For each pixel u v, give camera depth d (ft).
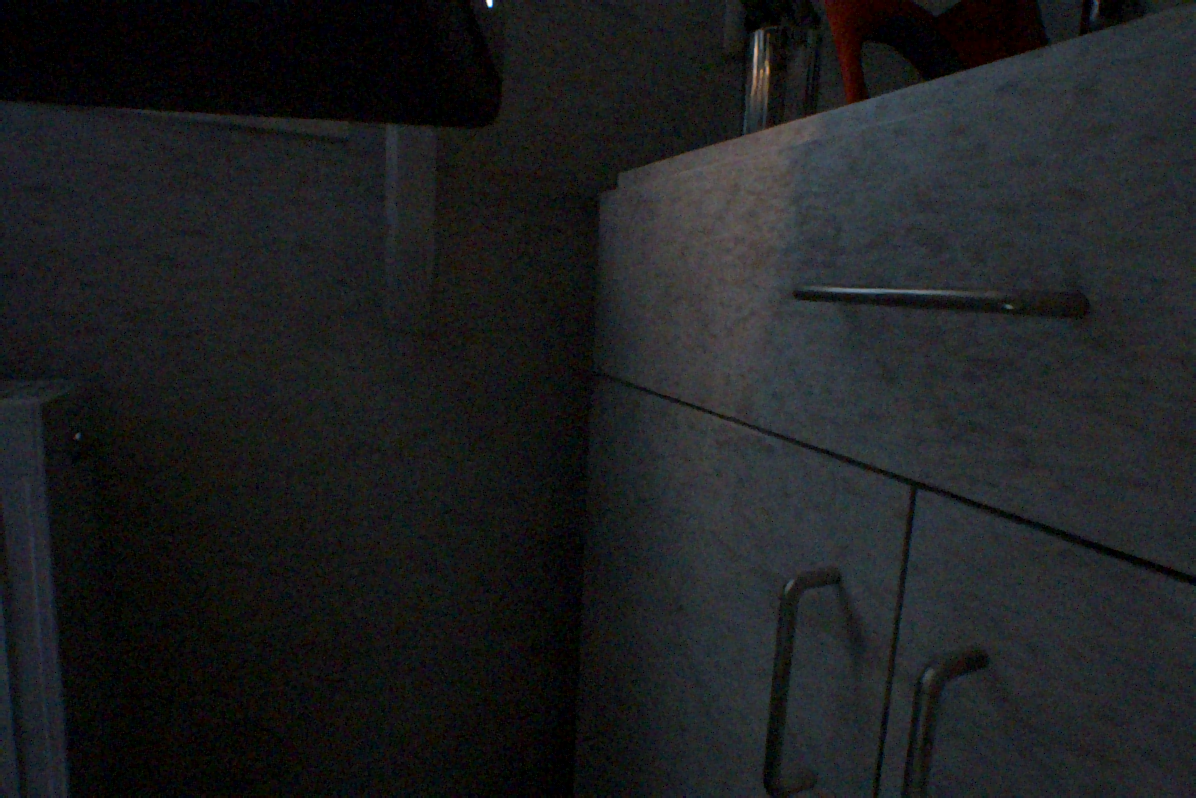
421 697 2.447
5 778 1.532
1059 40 2.665
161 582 2.014
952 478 0.983
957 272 0.970
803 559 1.284
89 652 1.743
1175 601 0.728
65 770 1.580
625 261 1.968
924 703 0.893
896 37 1.448
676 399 1.781
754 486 1.422
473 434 2.388
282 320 2.058
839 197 1.183
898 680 1.077
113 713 2.008
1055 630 0.847
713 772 1.577
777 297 1.344
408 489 2.313
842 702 1.192
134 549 1.969
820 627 1.242
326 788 2.338
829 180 1.205
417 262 1.995
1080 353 0.815
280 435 2.104
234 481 2.064
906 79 3.052
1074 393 0.823
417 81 0.911
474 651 2.515
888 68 2.994
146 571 1.992
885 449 1.098
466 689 2.523
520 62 2.263
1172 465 0.729
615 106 2.440
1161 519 0.739
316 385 2.130
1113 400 0.782
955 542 0.979
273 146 1.976
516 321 2.396
